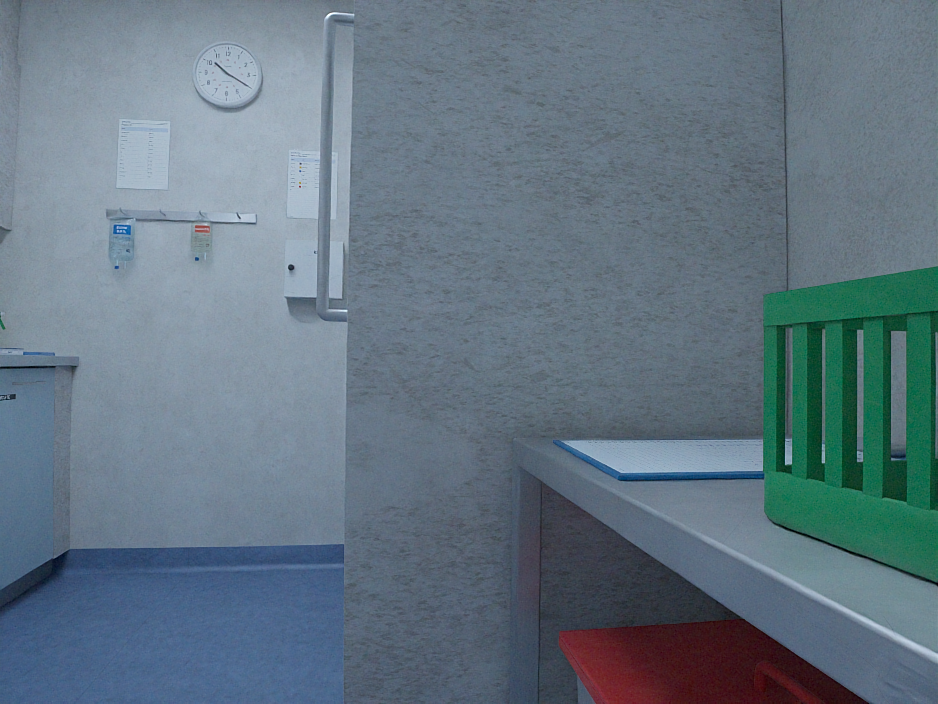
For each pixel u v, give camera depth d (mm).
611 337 799
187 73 2589
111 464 2510
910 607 218
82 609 2108
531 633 713
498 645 768
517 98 786
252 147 2627
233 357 2597
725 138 832
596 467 528
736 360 827
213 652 1828
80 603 2160
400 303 758
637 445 647
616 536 795
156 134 2562
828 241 766
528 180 786
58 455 2383
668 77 820
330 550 2639
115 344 2523
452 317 767
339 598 2289
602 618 790
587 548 788
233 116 2616
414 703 750
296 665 1764
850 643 215
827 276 767
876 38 685
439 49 772
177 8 2587
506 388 776
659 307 811
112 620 2028
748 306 831
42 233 2485
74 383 2494
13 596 2171
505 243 780
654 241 812
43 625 1963
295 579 2481
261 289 2621
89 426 2500
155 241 2556
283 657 1811
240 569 2568
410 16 767
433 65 770
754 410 829
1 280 2456
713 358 821
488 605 767
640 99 813
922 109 626
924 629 199
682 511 371
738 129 835
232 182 2611
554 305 788
